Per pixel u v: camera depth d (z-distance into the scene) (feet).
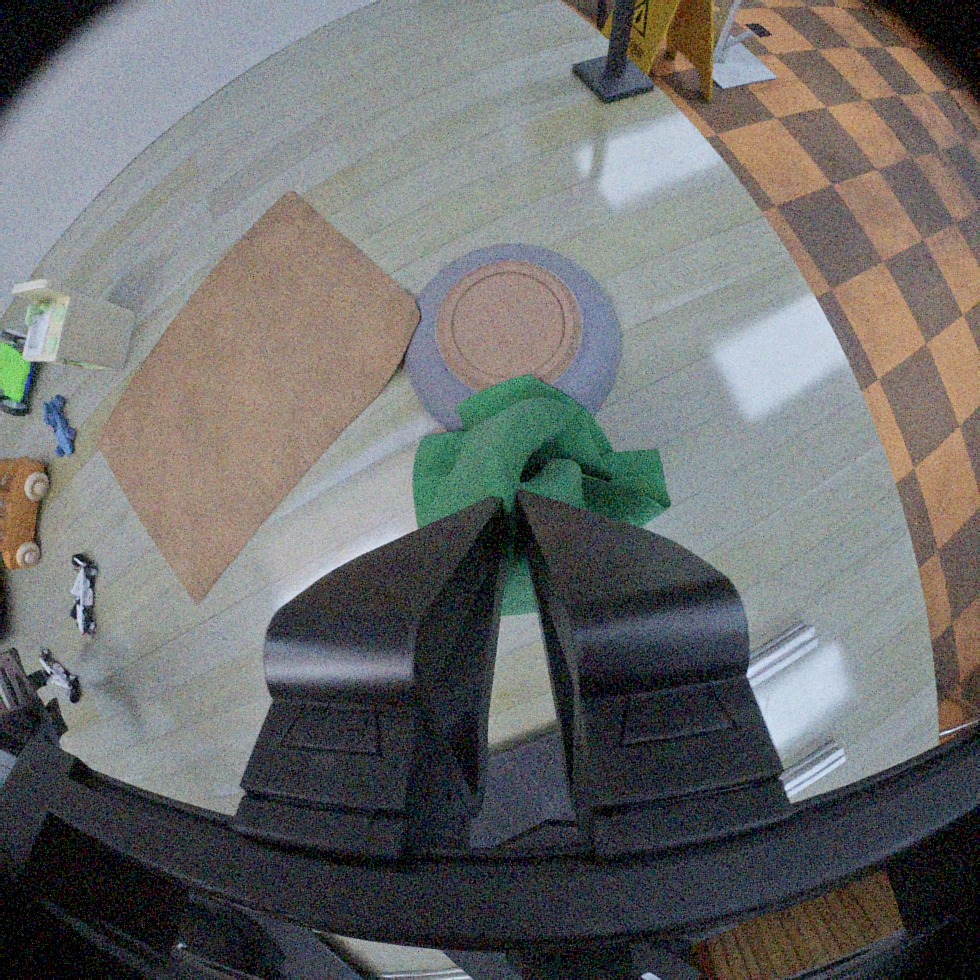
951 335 3.169
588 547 0.211
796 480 1.055
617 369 1.065
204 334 1.181
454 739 0.243
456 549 0.235
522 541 0.377
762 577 1.075
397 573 0.204
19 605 1.354
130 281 1.211
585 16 3.342
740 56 3.168
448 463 1.039
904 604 1.030
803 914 2.878
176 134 1.176
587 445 0.977
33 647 1.356
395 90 1.095
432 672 0.167
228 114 1.151
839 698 1.063
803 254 3.331
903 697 1.038
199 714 1.254
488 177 1.088
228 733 1.245
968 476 3.230
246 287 1.162
